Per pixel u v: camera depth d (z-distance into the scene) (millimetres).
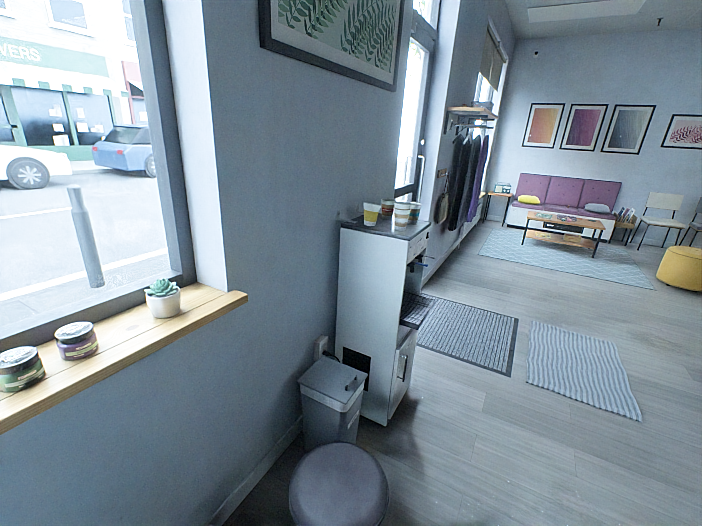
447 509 1393
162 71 873
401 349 1603
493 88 5002
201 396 1062
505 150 6004
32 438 676
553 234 5115
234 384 1190
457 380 2138
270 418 1451
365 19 1389
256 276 1165
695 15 4080
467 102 3424
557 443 1730
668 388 2176
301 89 1155
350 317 1647
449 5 2508
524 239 4948
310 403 1452
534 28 4878
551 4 3998
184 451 1050
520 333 2702
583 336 2693
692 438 1807
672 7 3888
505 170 6099
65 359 723
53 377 676
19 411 598
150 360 873
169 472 1015
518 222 5825
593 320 2968
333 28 1216
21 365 629
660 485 1544
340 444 1226
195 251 1077
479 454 1645
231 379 1170
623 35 4850
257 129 1020
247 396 1272
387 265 1458
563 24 4644
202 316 920
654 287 3753
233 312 1104
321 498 1041
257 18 930
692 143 4831
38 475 701
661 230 5296
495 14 3670
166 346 906
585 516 1397
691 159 4894
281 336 1385
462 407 1926
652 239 5383
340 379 1461
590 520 1383
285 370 1471
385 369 1638
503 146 6000
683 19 4222
